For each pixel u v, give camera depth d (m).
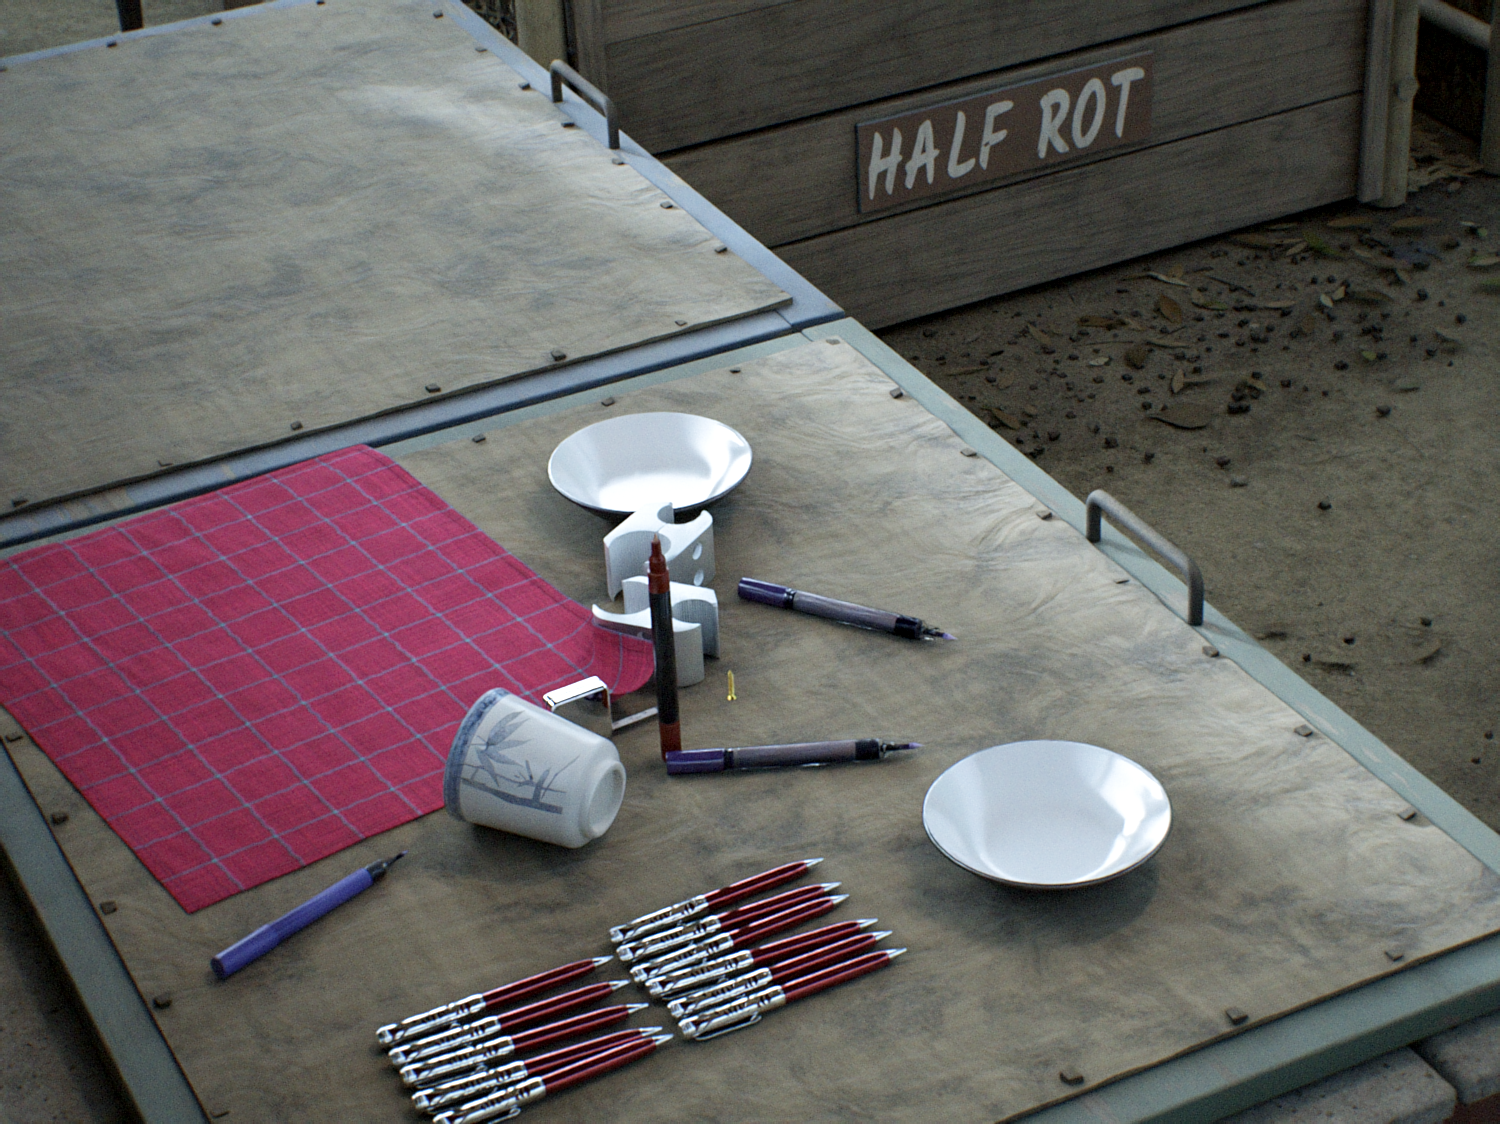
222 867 1.803
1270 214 3.945
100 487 2.197
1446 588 3.241
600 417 2.249
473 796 1.783
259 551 2.107
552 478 2.107
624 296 2.413
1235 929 1.711
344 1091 1.630
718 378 2.292
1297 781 1.827
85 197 2.618
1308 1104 1.635
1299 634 3.176
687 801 1.838
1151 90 3.759
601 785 1.790
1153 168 3.826
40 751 1.917
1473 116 4.176
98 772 1.892
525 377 2.319
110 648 2.011
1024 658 1.953
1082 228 3.816
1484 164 4.087
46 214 2.595
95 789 1.876
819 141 3.584
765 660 1.965
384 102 2.768
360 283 2.458
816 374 2.289
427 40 2.893
